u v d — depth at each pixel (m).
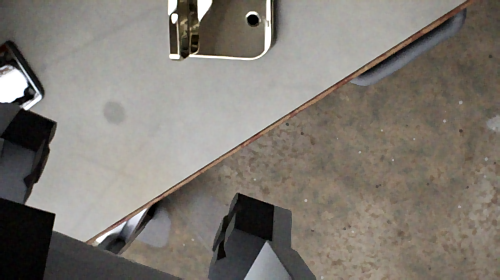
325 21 0.312
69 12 0.349
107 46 0.350
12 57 0.366
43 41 0.360
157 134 0.360
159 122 0.357
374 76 0.395
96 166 0.380
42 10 0.353
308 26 0.315
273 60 0.327
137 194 0.378
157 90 0.351
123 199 0.383
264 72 0.330
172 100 0.350
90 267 0.108
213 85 0.341
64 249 0.109
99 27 0.347
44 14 0.354
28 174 0.146
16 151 0.142
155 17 0.336
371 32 0.308
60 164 0.387
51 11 0.352
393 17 0.302
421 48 0.381
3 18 0.363
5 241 0.101
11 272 0.094
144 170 0.371
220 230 0.166
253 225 0.152
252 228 0.151
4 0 0.358
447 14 0.294
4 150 0.143
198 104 0.347
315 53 0.319
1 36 0.367
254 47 0.321
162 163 0.366
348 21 0.309
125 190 0.380
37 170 0.157
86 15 0.347
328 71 0.321
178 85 0.346
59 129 0.378
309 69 0.323
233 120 0.344
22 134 0.145
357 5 0.305
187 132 0.355
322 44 0.317
